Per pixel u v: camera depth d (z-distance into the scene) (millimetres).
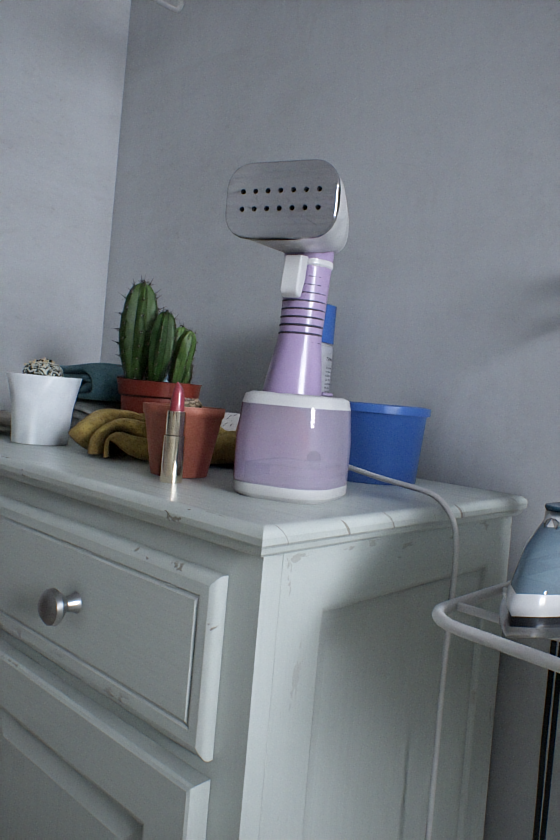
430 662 641
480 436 794
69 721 573
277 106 1049
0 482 722
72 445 861
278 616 472
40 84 1219
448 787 686
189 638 488
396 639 595
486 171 807
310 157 997
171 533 524
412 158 878
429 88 866
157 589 515
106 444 730
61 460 696
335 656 531
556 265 745
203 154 1164
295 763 497
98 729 544
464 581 680
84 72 1279
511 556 761
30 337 1239
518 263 774
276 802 484
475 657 706
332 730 535
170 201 1220
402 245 881
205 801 477
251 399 563
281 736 483
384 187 905
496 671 739
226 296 1105
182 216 1194
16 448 771
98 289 1333
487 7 817
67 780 580
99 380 993
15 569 667
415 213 870
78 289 1302
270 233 527
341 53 968
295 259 557
